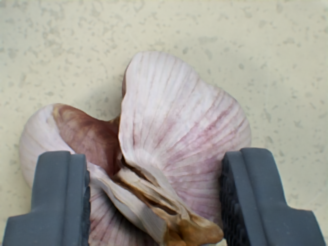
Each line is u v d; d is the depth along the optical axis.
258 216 0.152
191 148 0.183
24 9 0.211
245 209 0.154
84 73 0.216
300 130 0.215
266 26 0.205
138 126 0.181
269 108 0.213
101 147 0.199
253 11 0.204
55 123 0.190
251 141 0.217
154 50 0.211
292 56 0.208
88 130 0.201
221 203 0.184
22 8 0.211
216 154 0.185
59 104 0.202
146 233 0.186
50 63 0.216
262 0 0.203
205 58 0.210
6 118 0.223
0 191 0.232
